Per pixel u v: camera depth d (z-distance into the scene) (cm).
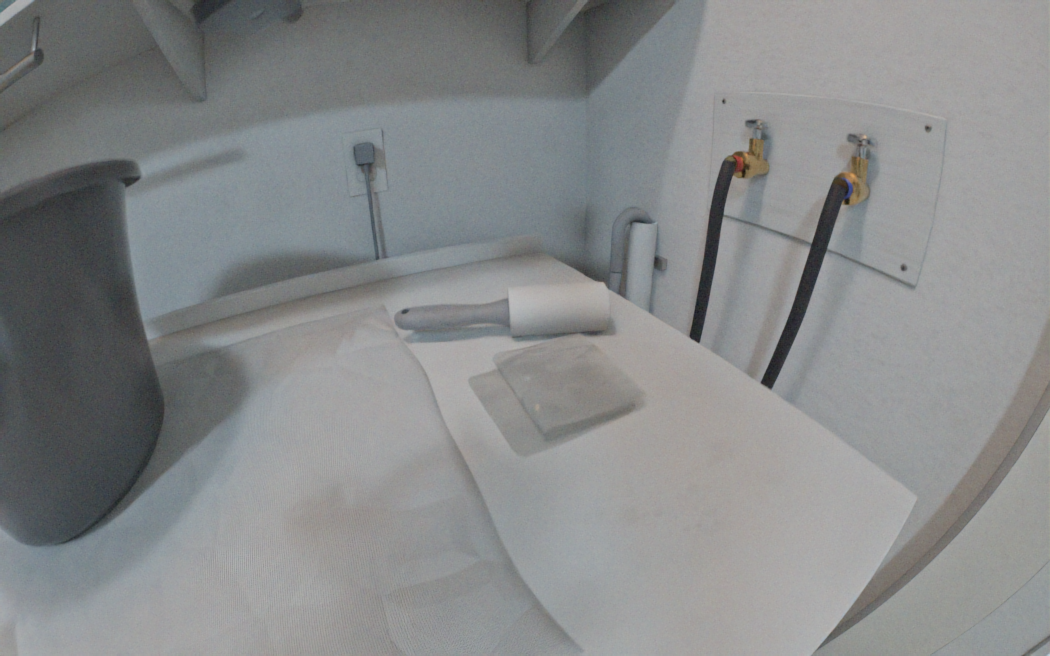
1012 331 16.6
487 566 18.2
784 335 36.2
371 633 14.2
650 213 64.4
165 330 43.2
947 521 22.9
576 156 76.1
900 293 28.8
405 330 42.5
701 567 17.2
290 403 30.5
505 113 66.1
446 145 64.4
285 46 44.2
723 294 53.9
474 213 72.6
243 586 15.1
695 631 14.0
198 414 28.2
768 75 35.7
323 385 33.1
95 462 14.7
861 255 32.1
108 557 13.0
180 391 31.2
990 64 11.1
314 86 49.8
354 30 48.0
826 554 15.9
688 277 60.0
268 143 50.5
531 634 14.7
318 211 59.5
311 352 38.4
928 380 26.6
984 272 19.0
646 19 49.3
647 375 33.6
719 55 40.8
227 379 33.5
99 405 15.7
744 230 47.5
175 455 23.2
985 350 19.8
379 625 14.7
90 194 13.6
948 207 21.3
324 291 53.7
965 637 19.9
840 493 19.5
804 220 37.9
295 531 19.2
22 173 24.0
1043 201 11.0
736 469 23.1
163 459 22.5
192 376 33.7
